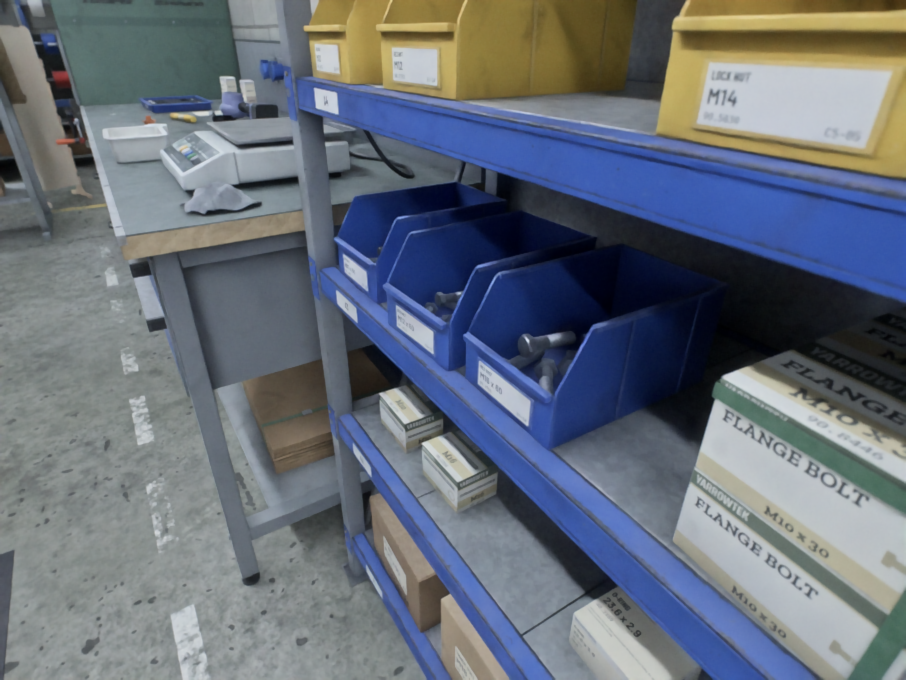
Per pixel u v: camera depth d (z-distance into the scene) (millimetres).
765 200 270
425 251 744
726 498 378
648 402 594
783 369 364
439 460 885
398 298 696
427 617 1052
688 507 412
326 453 1455
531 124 399
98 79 2381
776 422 329
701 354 611
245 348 1105
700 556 412
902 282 231
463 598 763
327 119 1797
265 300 1085
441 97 532
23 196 3447
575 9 546
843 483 303
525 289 629
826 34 249
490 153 449
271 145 1107
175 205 989
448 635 941
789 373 360
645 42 755
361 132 1599
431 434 1014
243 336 1092
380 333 770
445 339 639
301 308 1134
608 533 447
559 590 757
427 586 1008
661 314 535
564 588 760
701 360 617
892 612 294
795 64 262
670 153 308
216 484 1154
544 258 671
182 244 892
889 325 421
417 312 663
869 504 293
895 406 329
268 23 2110
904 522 280
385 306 811
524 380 525
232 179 1068
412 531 879
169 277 931
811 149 267
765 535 356
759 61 276
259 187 1108
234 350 1094
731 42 287
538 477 515
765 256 276
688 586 403
